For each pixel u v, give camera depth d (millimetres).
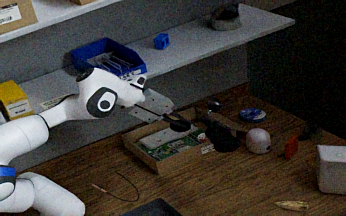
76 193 1979
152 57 1768
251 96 2263
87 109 1437
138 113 1550
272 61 2245
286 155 1895
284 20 1791
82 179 2037
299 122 2061
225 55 2105
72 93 1681
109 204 1895
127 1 1783
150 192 1903
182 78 2090
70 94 1575
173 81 2082
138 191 1920
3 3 1362
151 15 1855
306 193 1761
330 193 1744
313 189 1770
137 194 1908
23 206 1447
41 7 1517
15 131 1323
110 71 1743
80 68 1777
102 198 1928
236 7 1809
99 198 1931
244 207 1761
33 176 1598
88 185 2001
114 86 1474
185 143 2058
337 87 2508
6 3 1365
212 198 1821
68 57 1825
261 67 2242
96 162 2105
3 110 1678
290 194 1770
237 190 1829
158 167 1946
